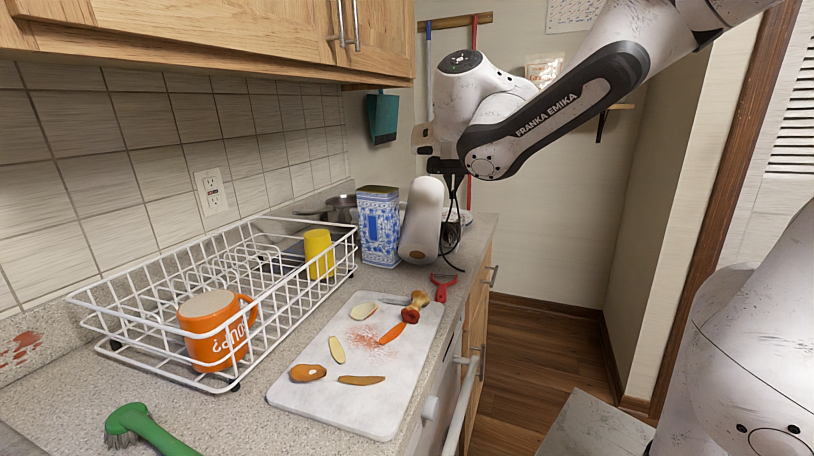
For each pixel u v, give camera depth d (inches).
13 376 20.14
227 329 17.33
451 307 25.98
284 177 41.04
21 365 20.42
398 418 16.45
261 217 34.28
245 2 19.57
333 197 45.87
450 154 23.88
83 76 22.42
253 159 36.35
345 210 41.56
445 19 69.65
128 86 24.87
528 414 56.16
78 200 22.81
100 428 17.00
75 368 21.13
